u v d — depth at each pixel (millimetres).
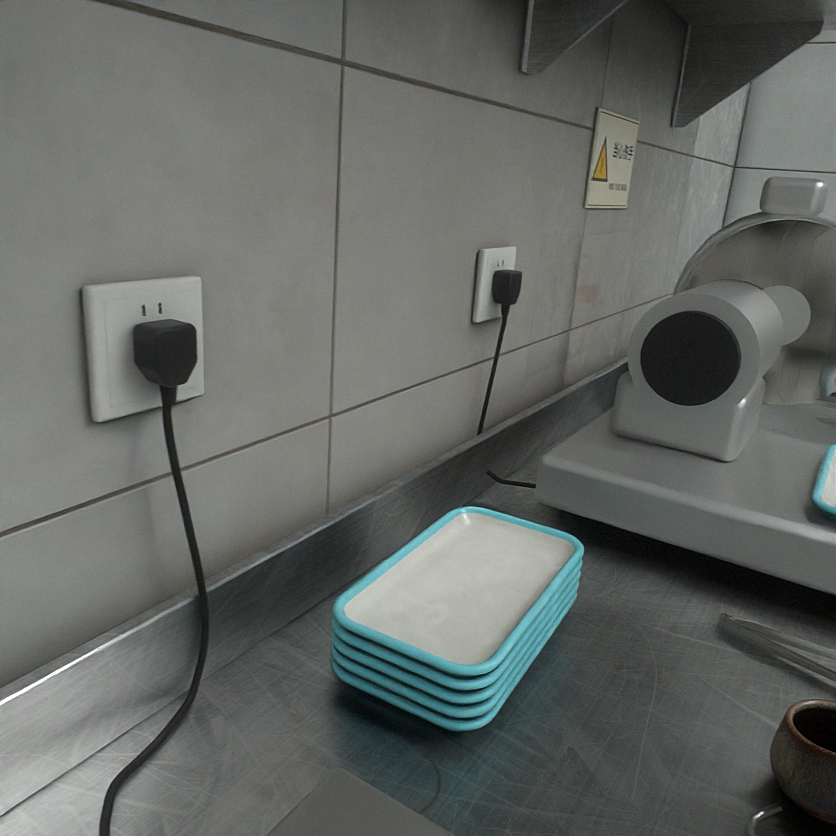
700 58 1319
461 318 842
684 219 1616
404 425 788
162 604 525
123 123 430
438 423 854
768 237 953
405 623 571
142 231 458
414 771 497
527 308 996
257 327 564
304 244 588
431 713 523
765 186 896
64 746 467
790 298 947
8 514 426
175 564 549
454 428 892
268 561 601
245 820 450
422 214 723
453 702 510
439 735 530
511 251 888
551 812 472
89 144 416
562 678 602
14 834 429
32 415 424
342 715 543
